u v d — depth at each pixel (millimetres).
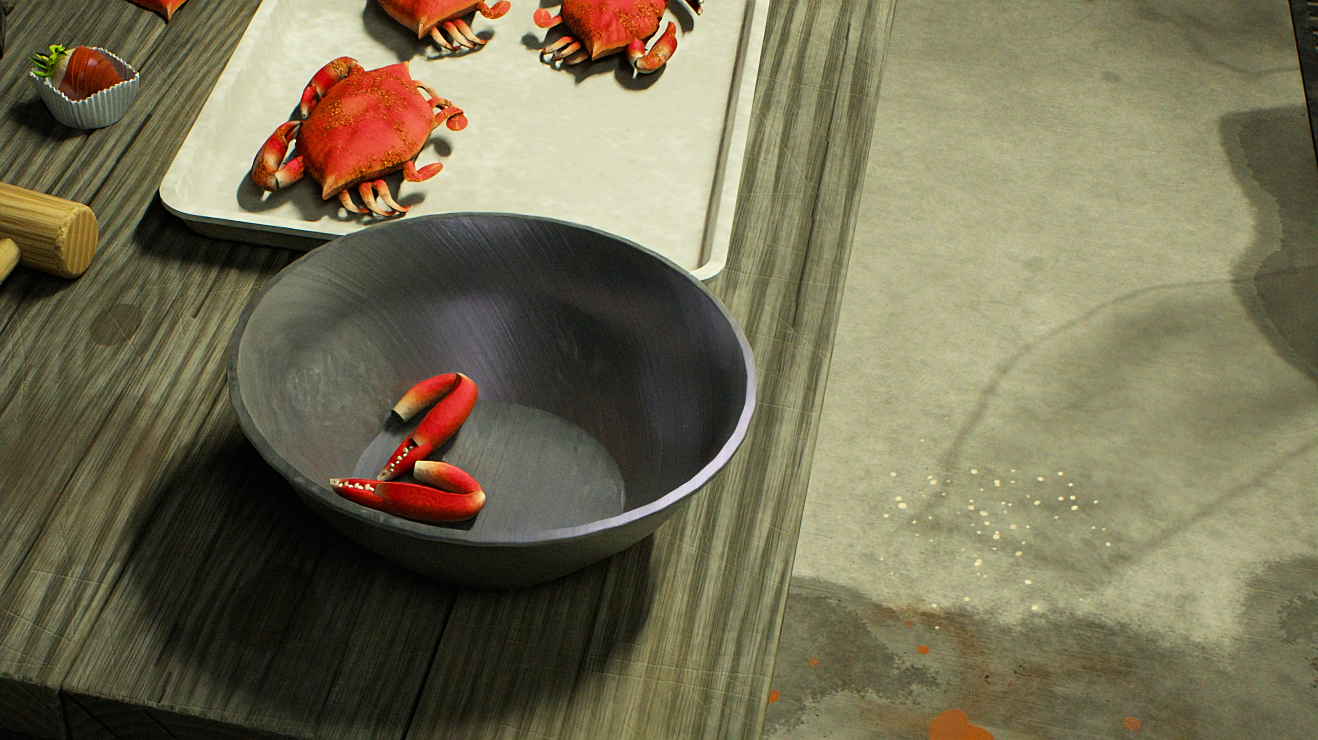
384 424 913
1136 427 2230
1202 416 2251
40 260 969
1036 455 2185
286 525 869
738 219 1061
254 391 831
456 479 872
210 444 905
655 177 1078
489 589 847
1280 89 2798
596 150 1095
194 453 900
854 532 2078
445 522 863
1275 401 2276
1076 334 2351
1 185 977
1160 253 2484
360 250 893
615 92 1140
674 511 810
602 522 762
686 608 845
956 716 1894
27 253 969
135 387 931
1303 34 2904
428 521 862
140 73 1134
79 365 941
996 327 2352
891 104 2709
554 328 924
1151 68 2821
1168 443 2213
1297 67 2846
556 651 823
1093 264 2459
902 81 2756
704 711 803
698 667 821
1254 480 2175
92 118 1081
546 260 915
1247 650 1983
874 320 2349
